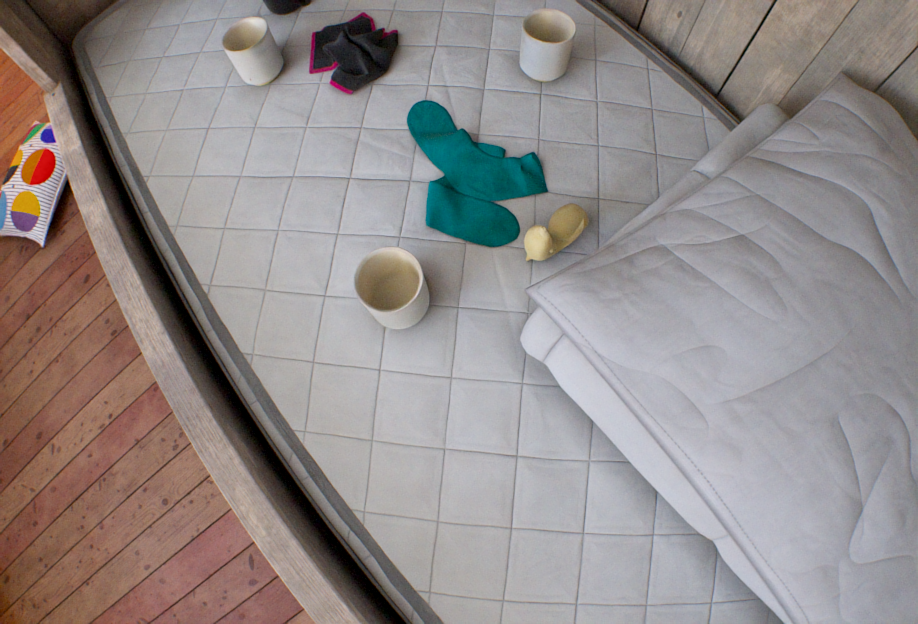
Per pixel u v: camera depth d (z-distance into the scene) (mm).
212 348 632
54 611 1138
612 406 518
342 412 608
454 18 780
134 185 698
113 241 593
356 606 513
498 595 549
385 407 610
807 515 323
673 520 573
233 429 577
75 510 1236
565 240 647
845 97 458
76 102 744
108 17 818
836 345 338
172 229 675
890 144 416
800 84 615
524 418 606
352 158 702
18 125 1648
